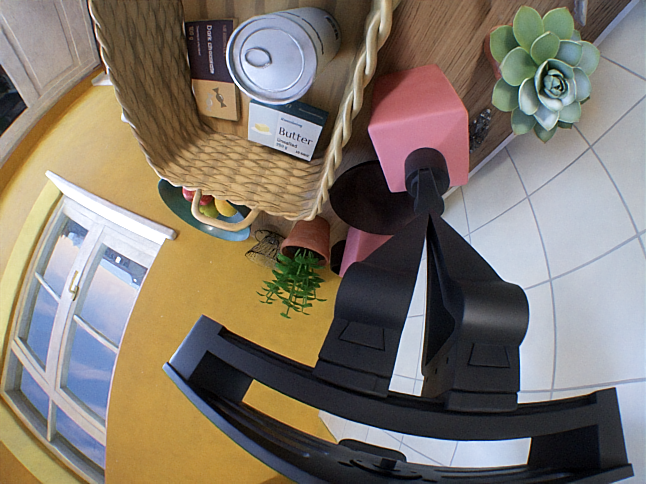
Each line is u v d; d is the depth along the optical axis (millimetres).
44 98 403
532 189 162
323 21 127
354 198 393
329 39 133
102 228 665
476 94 178
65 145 590
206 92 243
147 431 341
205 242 651
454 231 79
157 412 386
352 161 333
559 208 124
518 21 51
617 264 52
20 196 374
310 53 116
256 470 386
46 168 501
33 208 420
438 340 72
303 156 290
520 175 182
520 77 86
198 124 299
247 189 293
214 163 300
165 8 111
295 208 292
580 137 91
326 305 672
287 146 280
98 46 609
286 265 480
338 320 56
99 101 771
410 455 175
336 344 50
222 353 54
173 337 504
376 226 412
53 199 564
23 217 368
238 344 59
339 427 375
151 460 289
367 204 405
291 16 97
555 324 101
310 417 508
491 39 78
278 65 127
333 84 222
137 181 661
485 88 166
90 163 616
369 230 413
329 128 282
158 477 260
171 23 136
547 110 91
